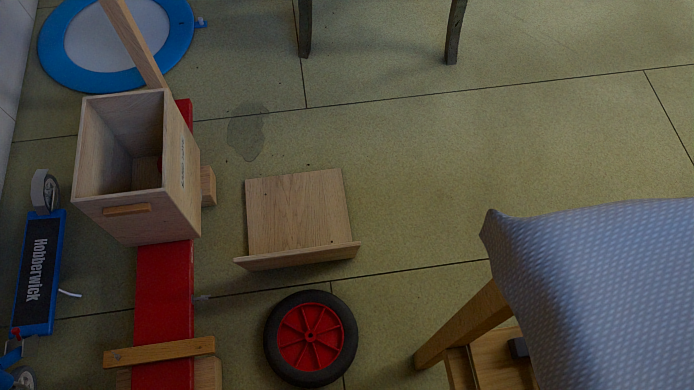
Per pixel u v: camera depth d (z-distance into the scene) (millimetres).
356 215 1435
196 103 1611
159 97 1159
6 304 1311
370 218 1431
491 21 1785
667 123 1589
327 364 1212
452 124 1581
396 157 1524
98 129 1174
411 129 1572
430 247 1392
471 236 1408
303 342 1247
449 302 1322
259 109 1602
